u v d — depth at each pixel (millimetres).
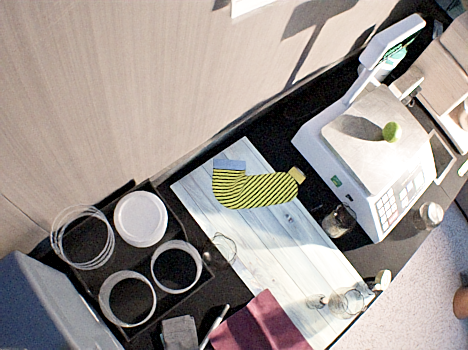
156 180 943
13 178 498
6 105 371
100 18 372
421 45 1442
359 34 1114
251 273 944
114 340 764
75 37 369
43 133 471
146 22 434
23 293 462
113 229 840
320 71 1164
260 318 897
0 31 281
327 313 937
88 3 340
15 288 461
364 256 1017
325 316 933
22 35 308
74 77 426
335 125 984
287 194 1040
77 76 428
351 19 936
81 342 486
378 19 1108
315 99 1191
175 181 1001
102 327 741
